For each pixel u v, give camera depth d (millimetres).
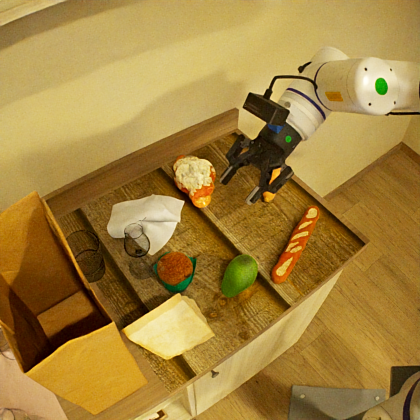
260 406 1419
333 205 2116
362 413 1019
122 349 484
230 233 881
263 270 818
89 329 726
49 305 747
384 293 1744
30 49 605
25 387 636
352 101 543
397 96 528
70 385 464
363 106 528
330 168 1864
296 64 1126
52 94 706
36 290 683
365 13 1146
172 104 936
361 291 1758
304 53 1110
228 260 834
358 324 1645
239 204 938
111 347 461
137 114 888
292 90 676
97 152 890
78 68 703
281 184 697
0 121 665
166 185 978
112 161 941
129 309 757
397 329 1612
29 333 550
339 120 1574
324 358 1547
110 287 789
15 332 456
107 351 463
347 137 1749
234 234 880
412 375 759
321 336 1616
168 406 1308
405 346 1549
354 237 873
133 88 827
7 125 683
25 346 465
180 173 917
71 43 653
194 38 829
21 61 610
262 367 1389
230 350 702
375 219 2051
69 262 702
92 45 686
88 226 893
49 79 678
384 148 2253
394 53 1492
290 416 1372
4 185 772
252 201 701
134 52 760
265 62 1034
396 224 2027
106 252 846
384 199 2151
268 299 773
